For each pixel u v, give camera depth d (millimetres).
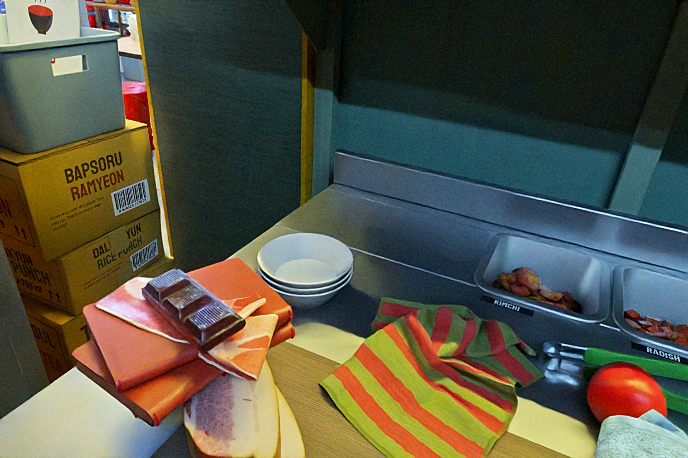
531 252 725
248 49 907
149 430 401
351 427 413
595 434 424
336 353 493
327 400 436
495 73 776
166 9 952
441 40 792
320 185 989
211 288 407
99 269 1033
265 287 410
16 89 801
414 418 422
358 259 652
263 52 895
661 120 679
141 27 999
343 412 423
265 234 696
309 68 875
